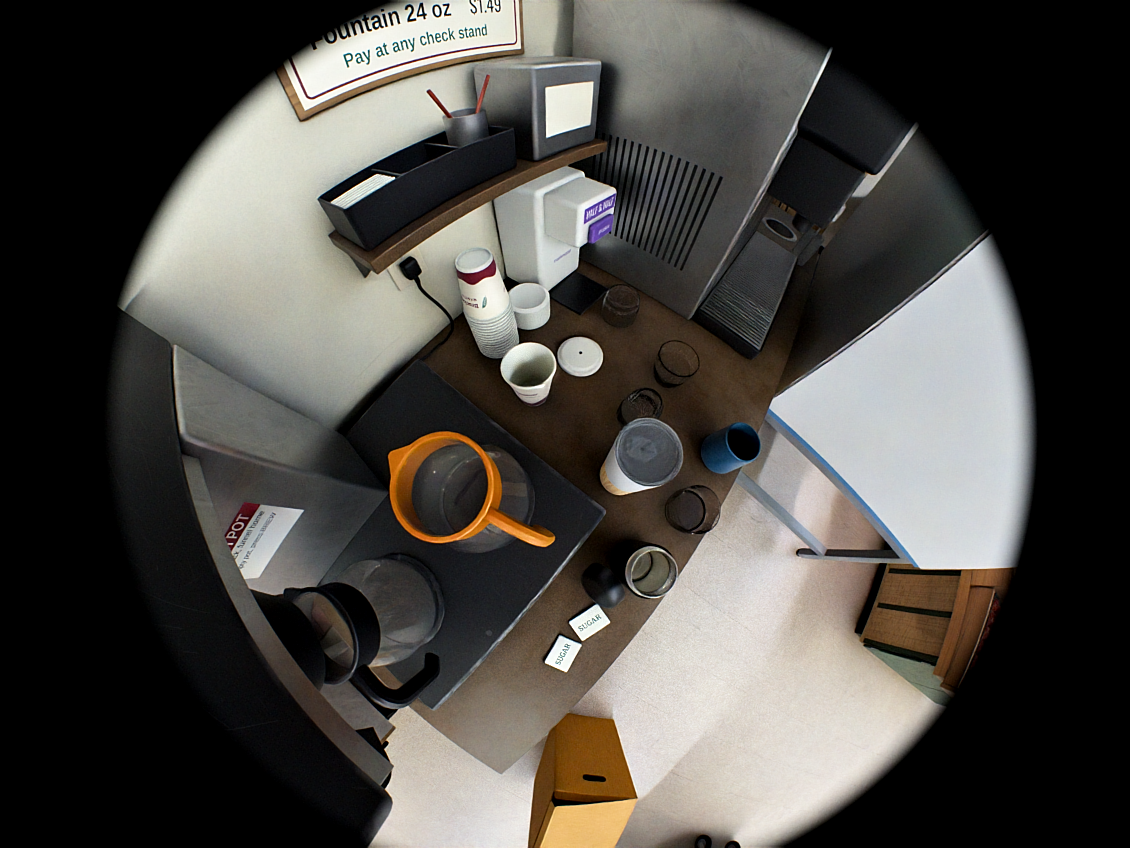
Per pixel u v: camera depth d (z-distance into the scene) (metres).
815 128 0.181
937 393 0.319
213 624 0.058
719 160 0.305
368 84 0.156
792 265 0.700
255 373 0.289
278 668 0.078
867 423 0.508
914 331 0.303
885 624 0.891
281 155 0.152
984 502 0.292
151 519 0.056
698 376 0.586
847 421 0.555
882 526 0.649
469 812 0.744
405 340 0.533
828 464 0.704
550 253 0.535
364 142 0.217
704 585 1.225
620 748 0.785
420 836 0.622
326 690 0.748
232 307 0.213
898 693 0.869
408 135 0.252
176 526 0.069
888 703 0.856
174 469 0.085
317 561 0.325
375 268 0.254
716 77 0.198
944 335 0.256
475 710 0.362
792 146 0.232
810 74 0.127
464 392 0.556
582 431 0.537
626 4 0.147
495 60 0.228
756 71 0.163
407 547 0.387
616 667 1.092
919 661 0.582
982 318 0.180
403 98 0.203
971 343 0.216
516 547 0.396
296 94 0.110
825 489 1.391
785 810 0.660
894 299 0.323
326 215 0.251
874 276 0.430
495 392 0.558
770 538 1.300
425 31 0.136
